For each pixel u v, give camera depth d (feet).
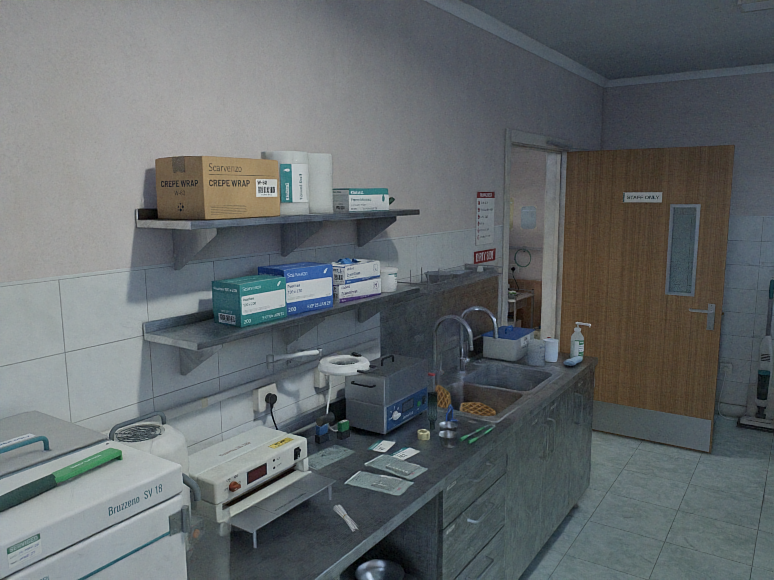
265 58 6.938
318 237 7.933
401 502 6.313
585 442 11.663
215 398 6.644
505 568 8.746
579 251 15.591
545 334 16.521
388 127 9.026
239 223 5.805
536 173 19.100
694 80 16.446
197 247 5.917
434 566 7.122
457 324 11.300
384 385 7.874
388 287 8.201
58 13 5.038
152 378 6.048
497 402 9.917
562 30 12.093
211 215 5.552
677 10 10.802
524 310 19.864
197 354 6.122
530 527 9.482
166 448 5.034
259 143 6.965
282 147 7.270
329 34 7.796
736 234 16.374
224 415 6.852
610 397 15.643
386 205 7.916
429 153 10.040
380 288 8.000
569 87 15.328
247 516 5.700
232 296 6.133
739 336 16.646
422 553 7.192
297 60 7.361
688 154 13.973
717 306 14.052
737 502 12.321
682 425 14.789
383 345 9.339
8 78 4.768
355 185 8.486
